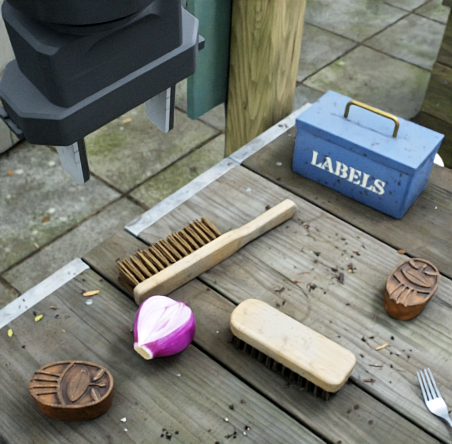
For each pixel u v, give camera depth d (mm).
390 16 3314
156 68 352
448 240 906
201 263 824
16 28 309
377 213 943
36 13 283
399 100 2699
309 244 889
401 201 910
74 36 303
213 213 929
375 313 802
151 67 350
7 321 770
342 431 680
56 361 731
